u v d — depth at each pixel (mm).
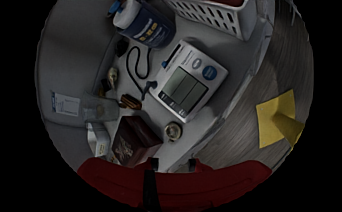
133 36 277
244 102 934
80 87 481
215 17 209
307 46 467
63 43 318
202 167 110
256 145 743
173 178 80
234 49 239
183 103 240
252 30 211
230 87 231
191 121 264
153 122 326
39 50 178
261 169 55
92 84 532
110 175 64
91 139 491
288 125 347
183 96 240
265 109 787
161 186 65
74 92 460
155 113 328
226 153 893
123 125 288
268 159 578
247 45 223
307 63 493
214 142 998
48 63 274
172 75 249
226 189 51
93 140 500
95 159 81
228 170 82
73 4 261
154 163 120
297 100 568
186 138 261
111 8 219
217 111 236
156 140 286
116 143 298
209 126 239
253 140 781
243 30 185
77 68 430
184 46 244
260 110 815
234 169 81
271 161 532
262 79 869
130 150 257
